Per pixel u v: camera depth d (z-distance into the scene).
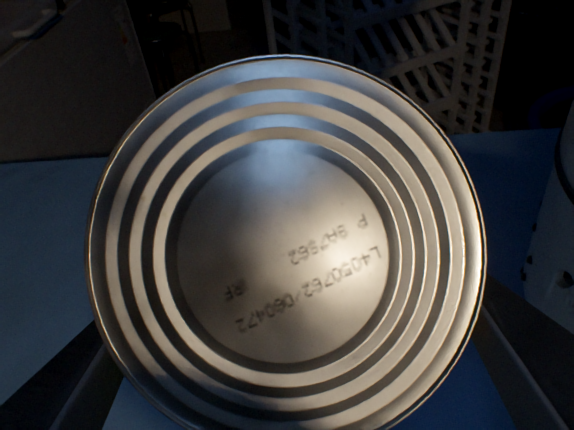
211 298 0.092
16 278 0.587
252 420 0.093
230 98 0.091
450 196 0.089
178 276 0.092
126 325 0.093
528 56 2.153
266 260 0.091
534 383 0.073
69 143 1.524
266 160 0.090
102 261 0.093
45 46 1.422
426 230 0.090
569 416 0.066
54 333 0.516
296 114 0.090
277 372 0.092
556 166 0.199
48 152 1.409
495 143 0.702
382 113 0.089
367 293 0.090
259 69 0.090
